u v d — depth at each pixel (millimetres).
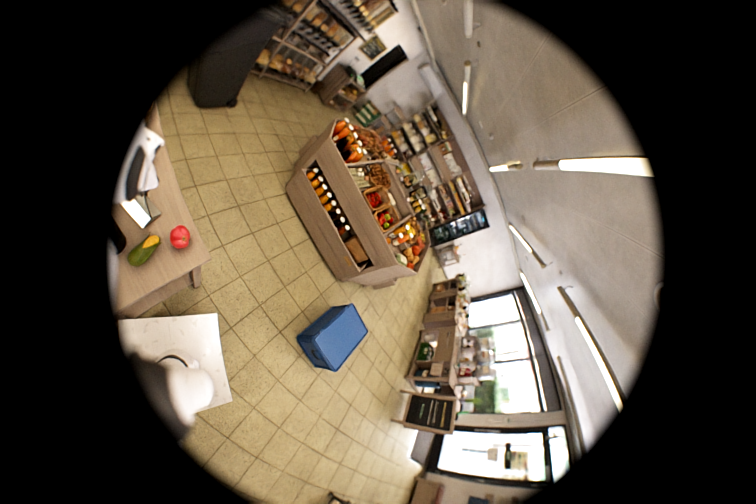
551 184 1319
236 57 823
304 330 1550
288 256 1662
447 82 3429
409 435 2173
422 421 1886
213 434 645
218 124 1214
